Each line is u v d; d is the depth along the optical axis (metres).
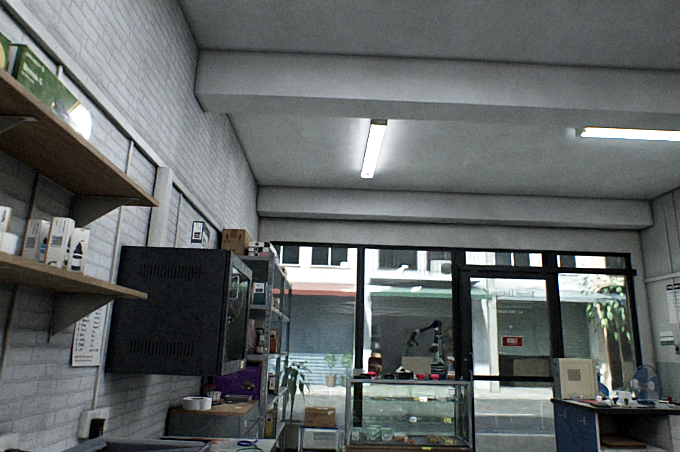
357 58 2.915
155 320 1.846
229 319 1.878
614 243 5.609
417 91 2.871
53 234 1.131
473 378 5.124
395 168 4.753
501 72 2.919
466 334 5.236
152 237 2.179
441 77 2.899
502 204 5.410
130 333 1.831
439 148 4.244
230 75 2.864
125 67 1.895
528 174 4.795
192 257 1.910
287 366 4.977
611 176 4.774
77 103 1.255
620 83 2.925
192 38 2.758
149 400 2.276
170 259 1.906
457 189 5.316
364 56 2.920
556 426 3.507
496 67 2.927
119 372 1.795
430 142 4.127
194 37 2.790
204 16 2.605
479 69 2.920
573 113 2.931
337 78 2.878
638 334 5.380
